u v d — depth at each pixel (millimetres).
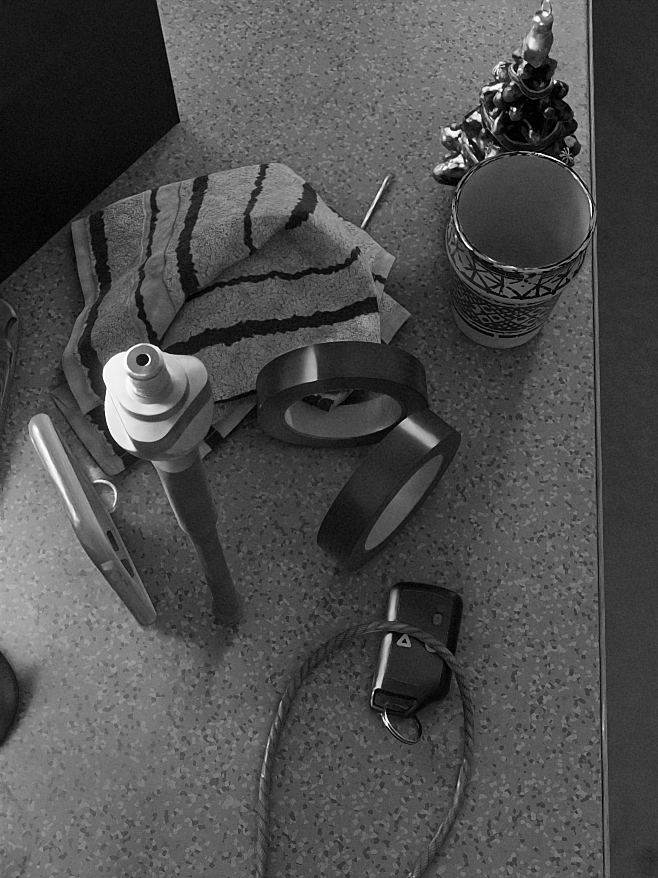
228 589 541
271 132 728
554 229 630
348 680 589
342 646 596
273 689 587
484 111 629
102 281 672
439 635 582
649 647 1521
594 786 567
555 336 668
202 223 632
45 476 634
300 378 561
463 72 747
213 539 469
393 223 700
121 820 562
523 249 661
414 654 578
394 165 717
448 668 577
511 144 624
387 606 593
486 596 606
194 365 347
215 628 600
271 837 558
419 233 697
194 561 614
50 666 592
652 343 1703
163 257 626
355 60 751
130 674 590
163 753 574
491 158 595
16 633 599
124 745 576
